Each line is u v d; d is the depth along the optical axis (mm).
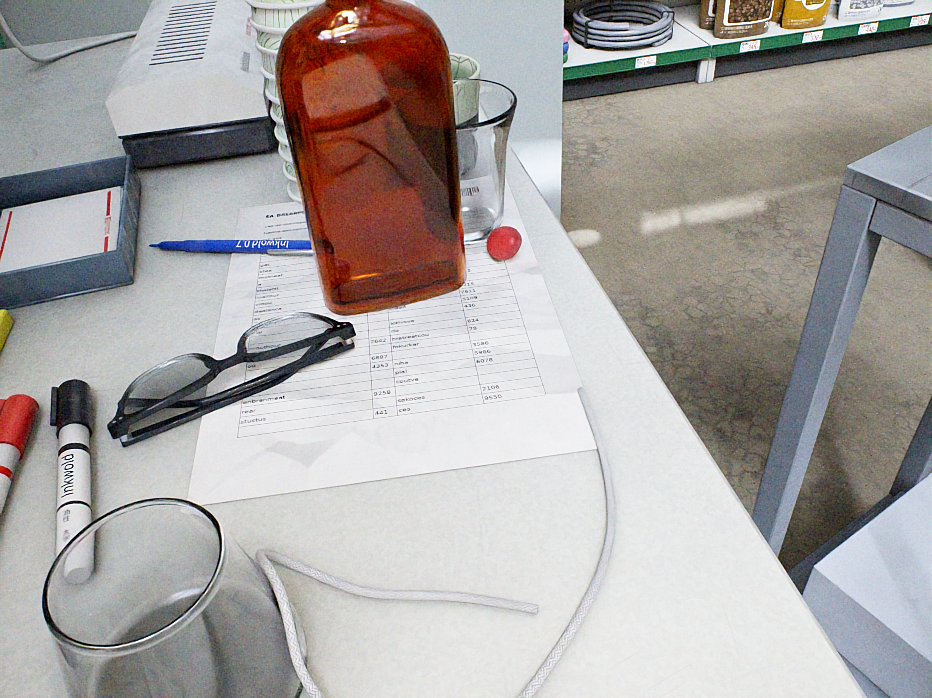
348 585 338
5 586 354
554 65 1301
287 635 295
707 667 304
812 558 1007
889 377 1441
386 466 394
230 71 643
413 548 356
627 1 2631
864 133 2194
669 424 404
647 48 2478
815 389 674
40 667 322
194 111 642
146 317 508
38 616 341
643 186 2044
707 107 2393
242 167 666
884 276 1678
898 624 807
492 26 1243
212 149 664
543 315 480
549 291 500
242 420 427
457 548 354
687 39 2517
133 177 626
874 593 835
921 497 927
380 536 362
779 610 320
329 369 455
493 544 355
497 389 432
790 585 329
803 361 673
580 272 514
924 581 842
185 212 612
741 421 1381
